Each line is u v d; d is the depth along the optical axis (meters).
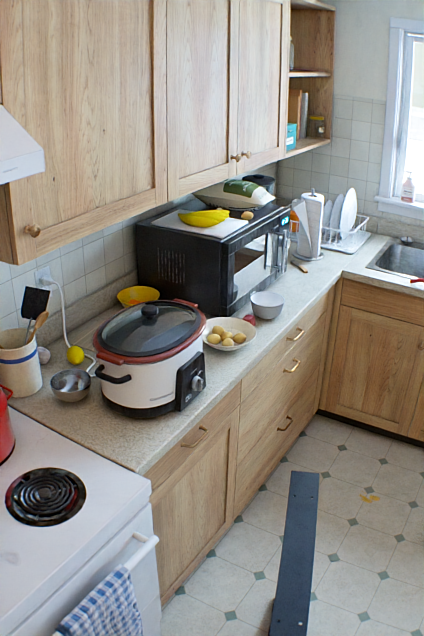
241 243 1.878
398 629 1.676
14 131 0.998
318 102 2.725
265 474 2.304
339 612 1.780
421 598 1.793
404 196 2.676
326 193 2.935
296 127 2.651
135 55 1.350
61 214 1.294
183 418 1.455
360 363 2.566
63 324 1.732
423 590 1.828
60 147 1.227
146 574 1.362
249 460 2.066
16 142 0.981
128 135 1.426
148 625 1.470
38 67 1.090
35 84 1.100
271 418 2.157
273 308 1.910
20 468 1.262
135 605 1.192
